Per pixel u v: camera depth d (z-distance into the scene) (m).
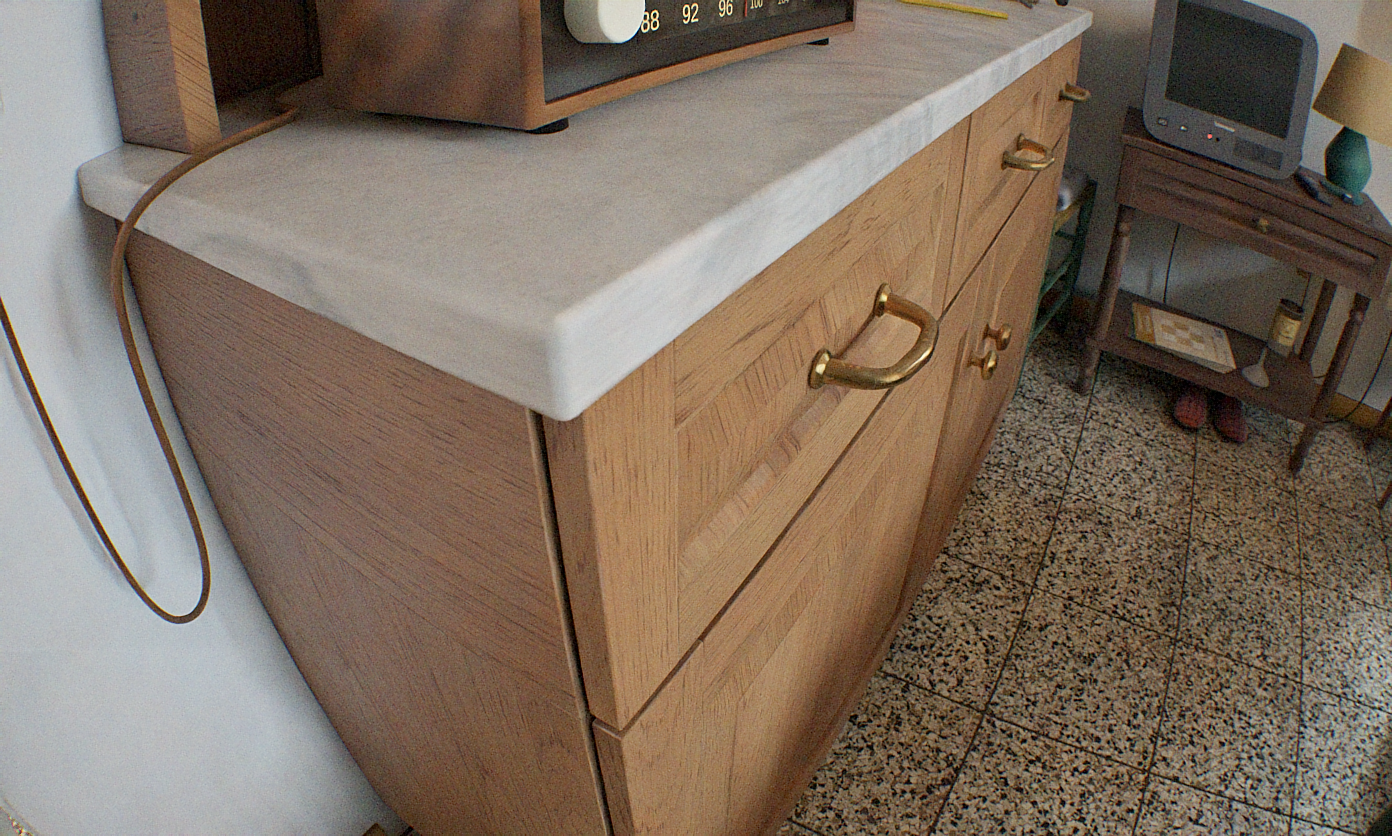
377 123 0.360
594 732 0.354
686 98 0.375
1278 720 1.011
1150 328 1.763
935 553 1.214
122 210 0.347
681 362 0.279
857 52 0.507
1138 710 1.084
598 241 0.228
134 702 0.526
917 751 1.068
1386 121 1.120
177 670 0.568
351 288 0.231
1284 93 1.198
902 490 0.752
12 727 0.404
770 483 0.403
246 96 0.474
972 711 1.120
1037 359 1.970
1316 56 1.107
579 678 0.331
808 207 0.294
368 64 0.329
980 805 0.981
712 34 0.387
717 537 0.367
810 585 0.562
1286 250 1.339
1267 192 1.306
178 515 0.545
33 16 0.311
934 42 0.578
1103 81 1.776
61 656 0.451
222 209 0.272
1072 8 1.151
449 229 0.238
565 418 0.204
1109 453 1.643
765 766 0.647
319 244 0.235
